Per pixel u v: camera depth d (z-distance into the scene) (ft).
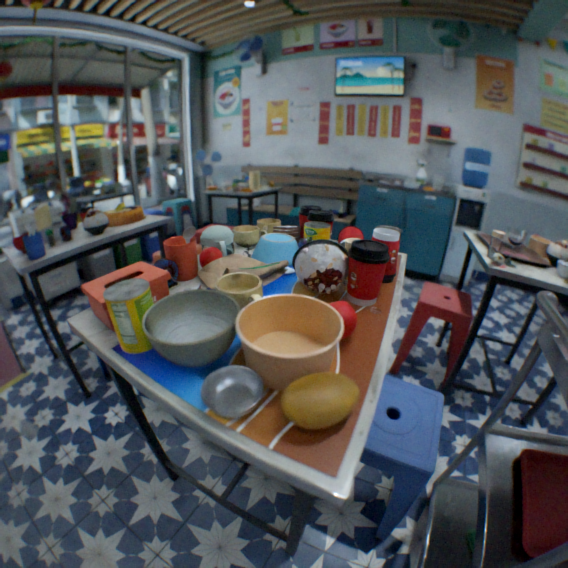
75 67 7.658
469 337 2.981
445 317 3.513
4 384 3.290
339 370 1.203
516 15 3.412
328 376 0.943
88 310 1.612
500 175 6.404
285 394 0.894
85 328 1.423
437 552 1.428
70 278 6.384
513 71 4.806
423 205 6.821
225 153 11.010
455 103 6.247
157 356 1.253
